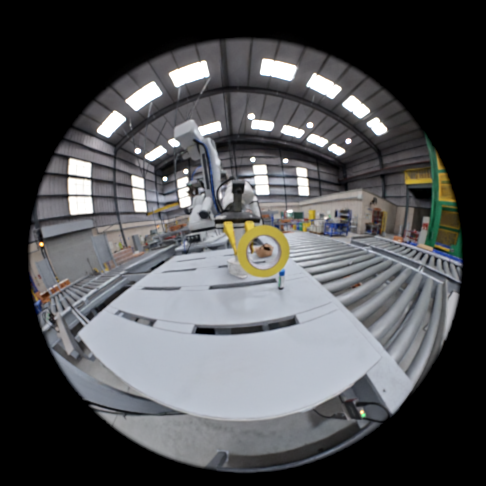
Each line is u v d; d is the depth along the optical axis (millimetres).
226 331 684
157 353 154
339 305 390
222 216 262
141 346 155
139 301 346
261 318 282
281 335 217
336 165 9515
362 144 3704
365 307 317
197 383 110
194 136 1064
